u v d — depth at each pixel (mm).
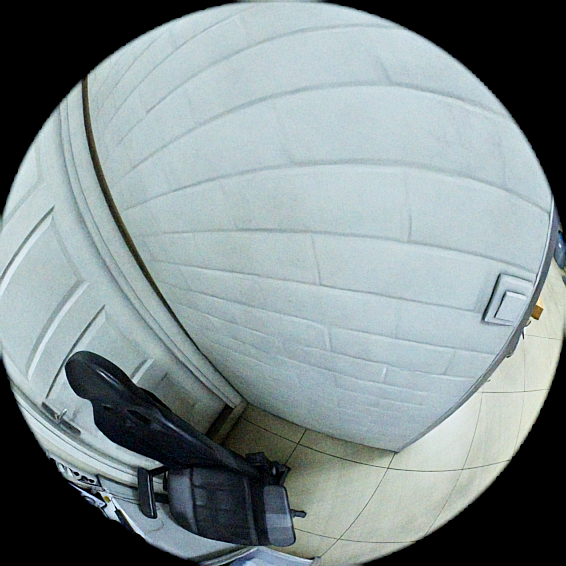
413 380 404
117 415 464
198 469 710
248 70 163
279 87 173
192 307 696
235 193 313
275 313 480
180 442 512
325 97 165
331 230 282
